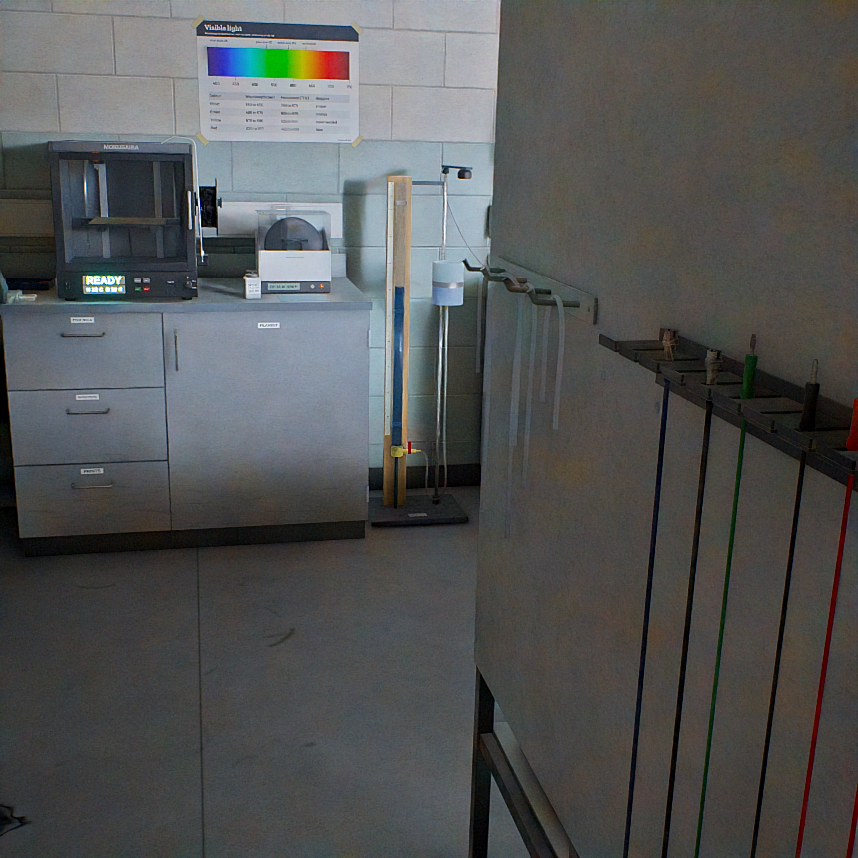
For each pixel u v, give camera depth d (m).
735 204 0.913
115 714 2.687
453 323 4.314
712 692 0.905
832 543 0.789
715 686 0.902
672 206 1.033
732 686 0.947
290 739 2.597
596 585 1.268
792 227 0.828
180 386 3.527
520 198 1.510
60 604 3.298
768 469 0.875
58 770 2.447
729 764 0.958
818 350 0.799
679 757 1.059
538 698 1.506
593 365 1.253
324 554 3.744
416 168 4.113
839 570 0.721
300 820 2.292
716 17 0.935
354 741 2.595
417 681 2.889
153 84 3.830
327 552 3.763
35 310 3.333
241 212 3.969
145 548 3.734
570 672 1.369
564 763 1.405
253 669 2.930
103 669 2.909
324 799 2.366
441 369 4.062
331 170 4.046
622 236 1.156
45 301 3.388
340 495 3.752
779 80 0.839
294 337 3.565
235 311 3.467
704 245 0.971
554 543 1.414
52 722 2.644
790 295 0.834
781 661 0.865
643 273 1.105
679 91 1.010
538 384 1.458
